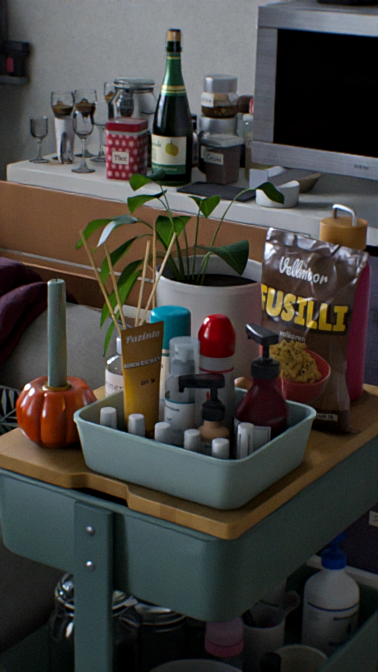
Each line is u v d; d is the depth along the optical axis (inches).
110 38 127.56
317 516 60.13
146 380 57.38
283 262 61.35
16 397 72.59
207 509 54.14
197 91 123.78
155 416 57.90
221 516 53.58
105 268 69.84
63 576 64.36
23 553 60.14
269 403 56.55
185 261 69.17
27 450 59.24
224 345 57.55
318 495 59.62
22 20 132.78
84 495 56.73
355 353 64.70
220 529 53.19
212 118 114.25
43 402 58.49
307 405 61.61
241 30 119.58
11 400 72.45
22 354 75.13
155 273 63.01
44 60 132.59
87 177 114.04
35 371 74.43
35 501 58.63
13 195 105.96
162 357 58.80
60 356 58.83
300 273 60.67
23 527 59.59
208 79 113.58
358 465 62.80
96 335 75.04
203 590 54.81
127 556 56.56
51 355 58.86
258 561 55.93
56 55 131.61
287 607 67.61
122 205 100.26
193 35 122.44
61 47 131.02
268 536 56.15
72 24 129.57
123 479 56.32
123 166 112.11
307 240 61.26
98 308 93.84
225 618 55.31
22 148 137.11
